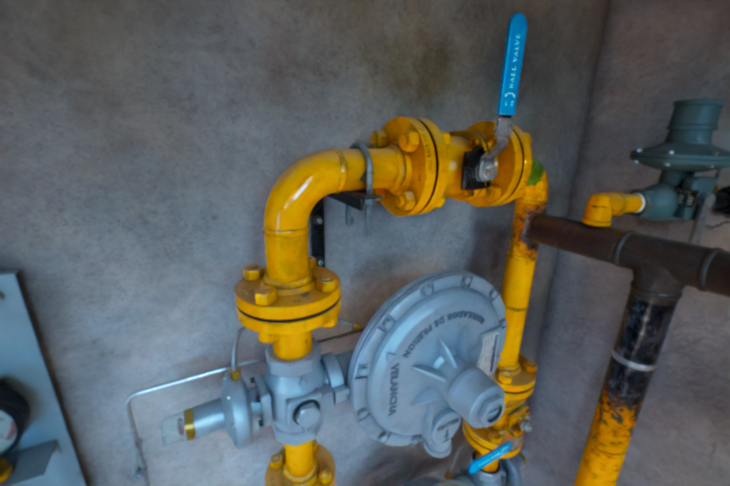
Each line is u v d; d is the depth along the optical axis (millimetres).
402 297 547
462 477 949
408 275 850
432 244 859
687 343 868
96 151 494
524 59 828
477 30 741
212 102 545
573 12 860
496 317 659
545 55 857
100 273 539
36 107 452
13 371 499
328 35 599
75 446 595
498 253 992
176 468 700
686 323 864
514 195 595
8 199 464
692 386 870
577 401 1153
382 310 548
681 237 850
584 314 1092
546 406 1265
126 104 495
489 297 649
